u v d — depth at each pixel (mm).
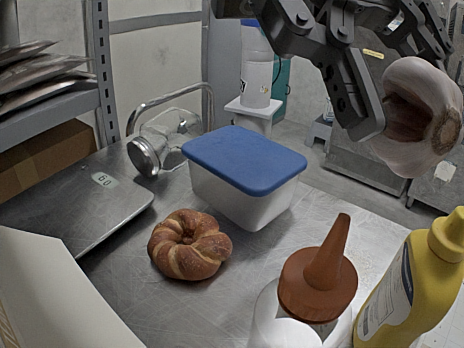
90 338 84
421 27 125
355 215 443
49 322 77
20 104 439
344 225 120
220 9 214
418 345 243
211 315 299
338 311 134
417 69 94
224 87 2237
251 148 432
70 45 1297
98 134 1698
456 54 1232
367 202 1815
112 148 597
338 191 1910
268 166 393
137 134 652
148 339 267
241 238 401
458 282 159
